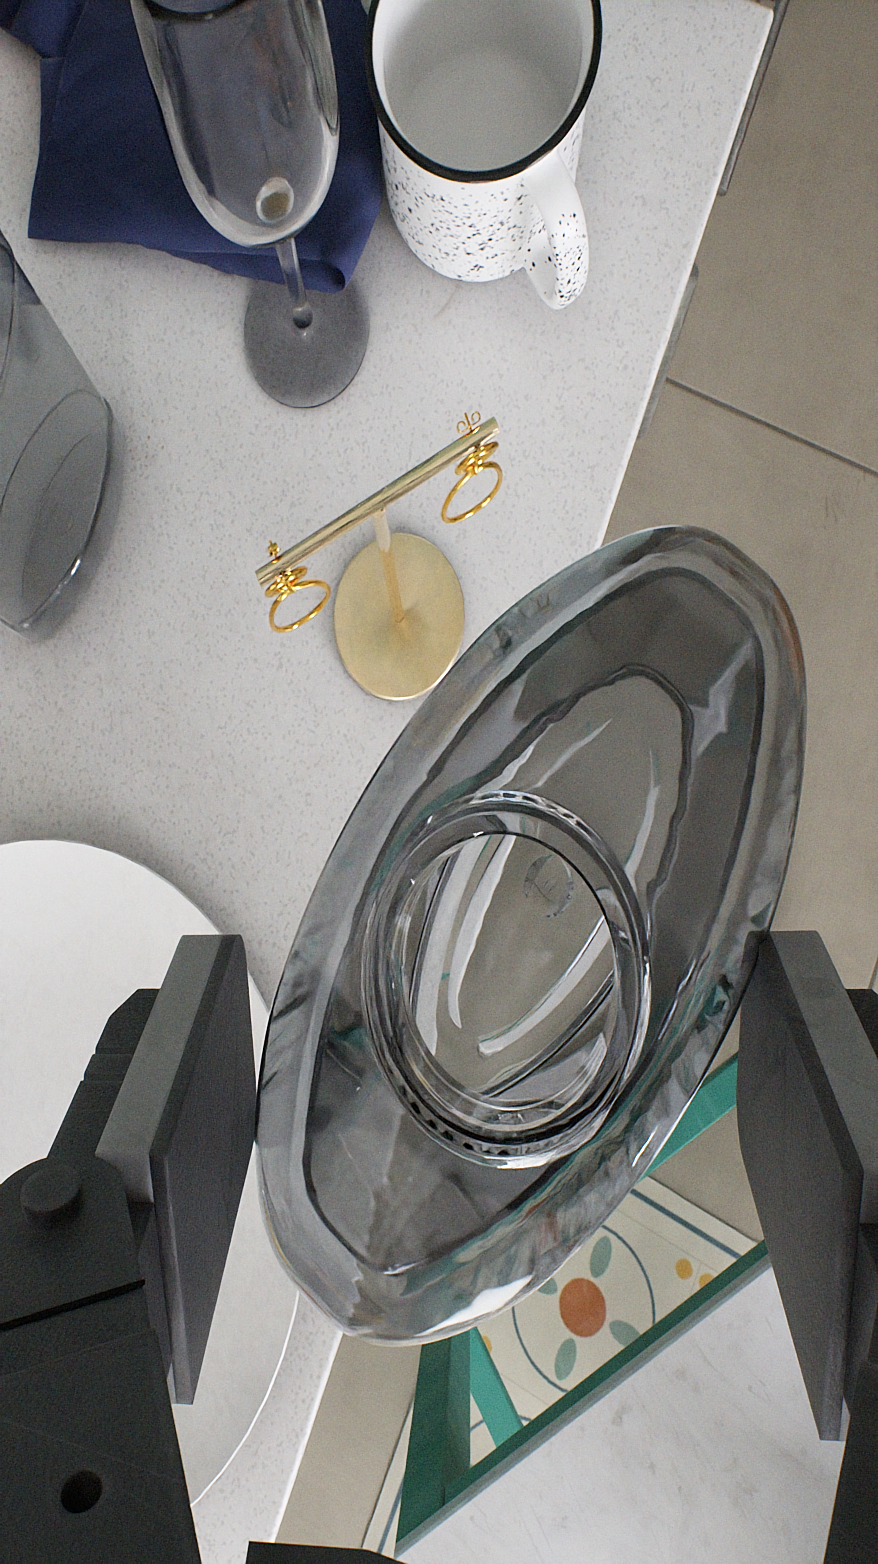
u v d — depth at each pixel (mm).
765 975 121
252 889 518
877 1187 96
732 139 519
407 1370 1356
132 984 512
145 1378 76
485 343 525
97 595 540
